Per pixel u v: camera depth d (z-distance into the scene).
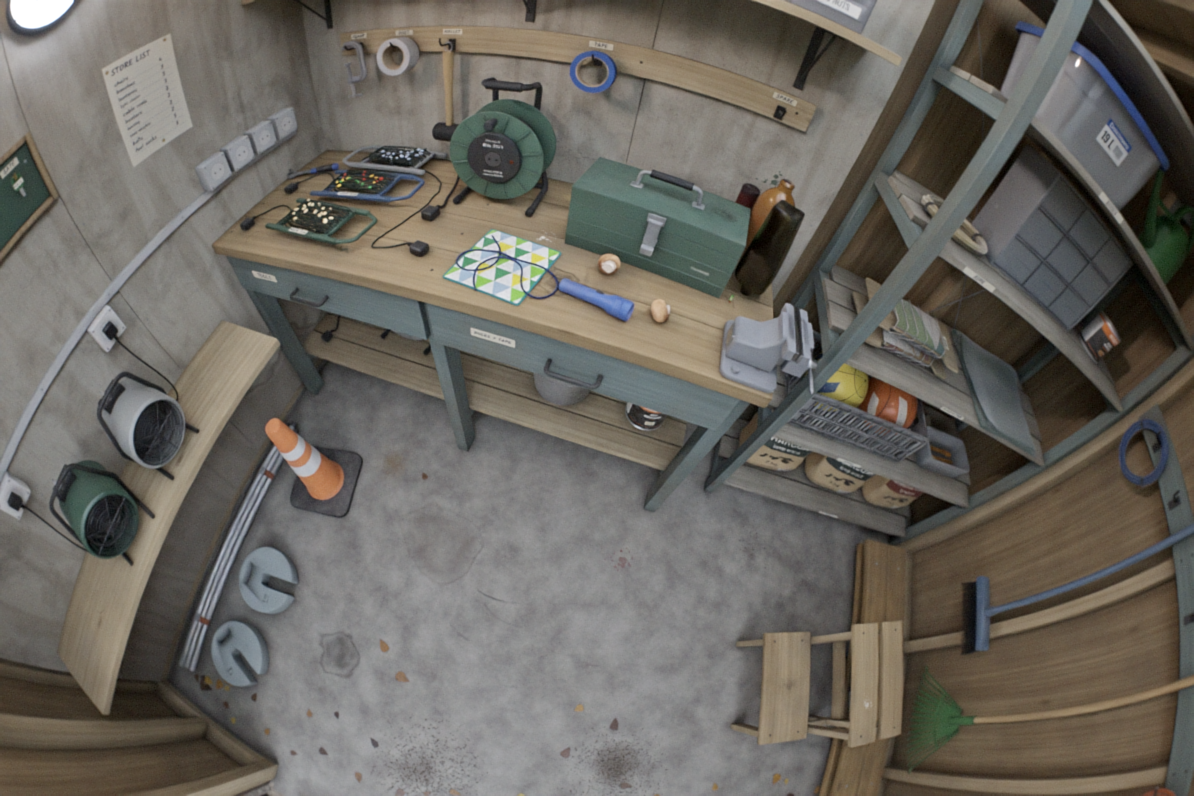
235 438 1.257
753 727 1.126
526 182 0.972
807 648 1.169
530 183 0.973
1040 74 0.228
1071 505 0.768
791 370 0.831
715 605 1.450
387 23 0.771
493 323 0.908
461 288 0.879
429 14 0.749
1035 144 0.503
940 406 0.899
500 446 1.662
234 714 0.953
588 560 1.485
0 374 0.292
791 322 0.788
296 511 1.396
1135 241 0.287
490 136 0.860
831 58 0.634
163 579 0.936
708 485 1.637
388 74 0.855
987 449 1.269
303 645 1.161
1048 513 0.866
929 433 1.283
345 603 1.270
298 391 1.600
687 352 0.869
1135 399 0.510
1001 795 0.508
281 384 1.459
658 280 0.973
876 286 0.969
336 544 1.368
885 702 0.870
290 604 1.217
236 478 1.301
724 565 1.533
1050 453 0.858
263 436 1.422
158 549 0.697
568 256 0.974
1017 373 1.081
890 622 1.000
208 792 0.527
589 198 0.868
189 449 0.826
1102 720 0.321
